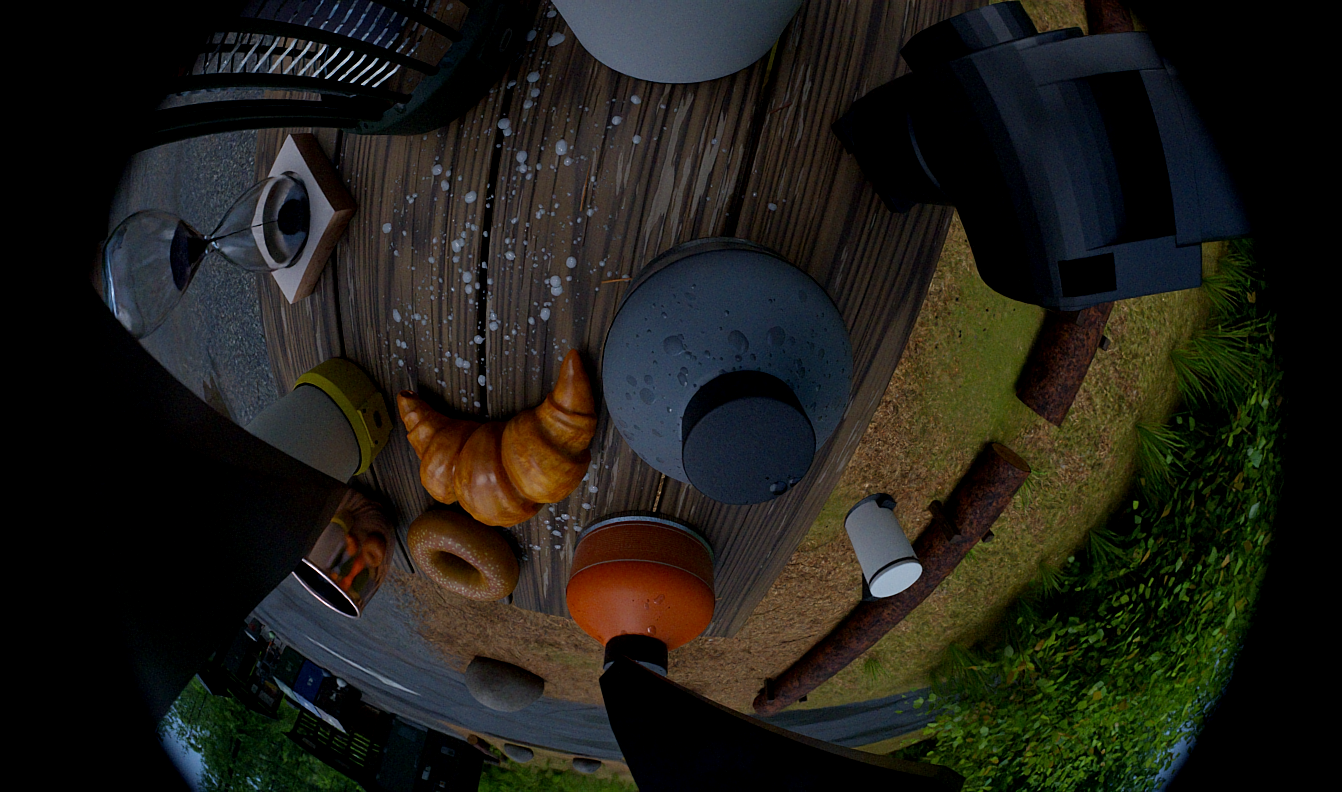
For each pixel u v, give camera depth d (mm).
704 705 60
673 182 150
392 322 180
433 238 156
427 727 5336
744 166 477
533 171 144
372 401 190
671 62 97
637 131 136
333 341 183
